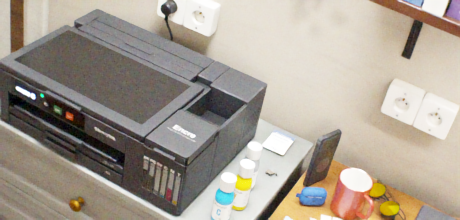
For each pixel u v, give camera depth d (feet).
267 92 5.703
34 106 4.913
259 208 4.791
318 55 5.289
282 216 4.860
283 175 5.145
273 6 5.282
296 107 5.627
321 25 5.151
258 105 5.170
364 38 5.021
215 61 5.284
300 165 5.636
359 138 5.459
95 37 5.277
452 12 3.793
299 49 5.349
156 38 5.414
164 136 4.383
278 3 5.247
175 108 4.663
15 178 5.371
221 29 5.633
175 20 5.676
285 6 5.229
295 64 5.434
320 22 5.143
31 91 4.696
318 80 5.396
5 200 5.635
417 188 5.401
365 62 5.111
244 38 5.561
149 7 5.904
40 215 5.444
